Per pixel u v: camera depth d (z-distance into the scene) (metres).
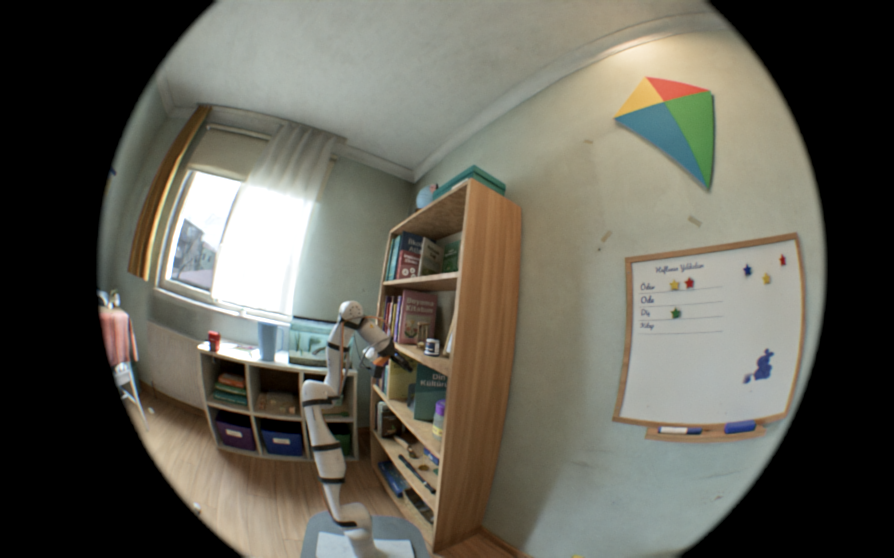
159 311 0.484
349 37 0.639
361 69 0.889
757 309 0.175
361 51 0.756
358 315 0.645
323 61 0.759
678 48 0.256
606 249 0.601
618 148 0.588
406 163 1.920
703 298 0.327
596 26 0.467
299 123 1.249
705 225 0.344
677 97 0.353
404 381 1.051
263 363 0.868
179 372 0.501
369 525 0.270
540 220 0.835
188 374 0.567
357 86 1.020
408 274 1.155
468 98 1.155
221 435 0.506
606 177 0.625
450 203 0.908
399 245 1.216
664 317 0.411
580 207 0.699
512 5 0.486
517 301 0.824
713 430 0.179
